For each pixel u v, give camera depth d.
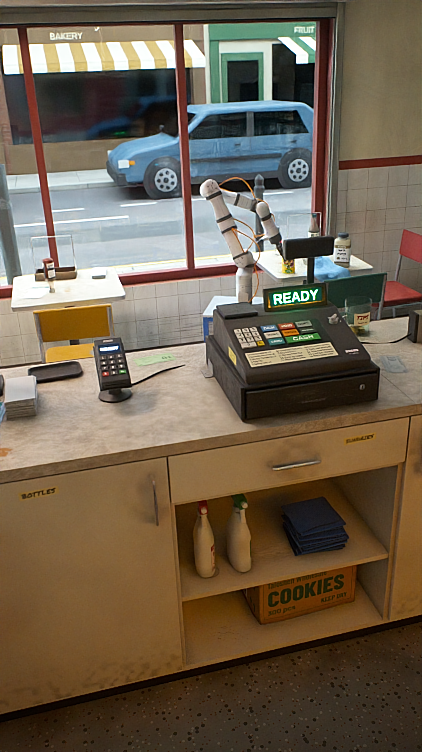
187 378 2.058
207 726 2.003
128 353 2.260
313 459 1.839
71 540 1.745
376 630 2.307
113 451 1.673
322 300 2.022
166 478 1.741
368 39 4.085
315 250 1.996
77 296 3.556
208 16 3.765
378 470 2.086
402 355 2.161
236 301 3.875
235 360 1.837
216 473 1.775
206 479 1.775
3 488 1.632
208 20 3.778
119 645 1.937
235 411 1.846
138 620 1.916
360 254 4.669
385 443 1.881
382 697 2.074
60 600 1.816
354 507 2.318
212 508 2.346
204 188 3.543
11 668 1.869
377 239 4.655
